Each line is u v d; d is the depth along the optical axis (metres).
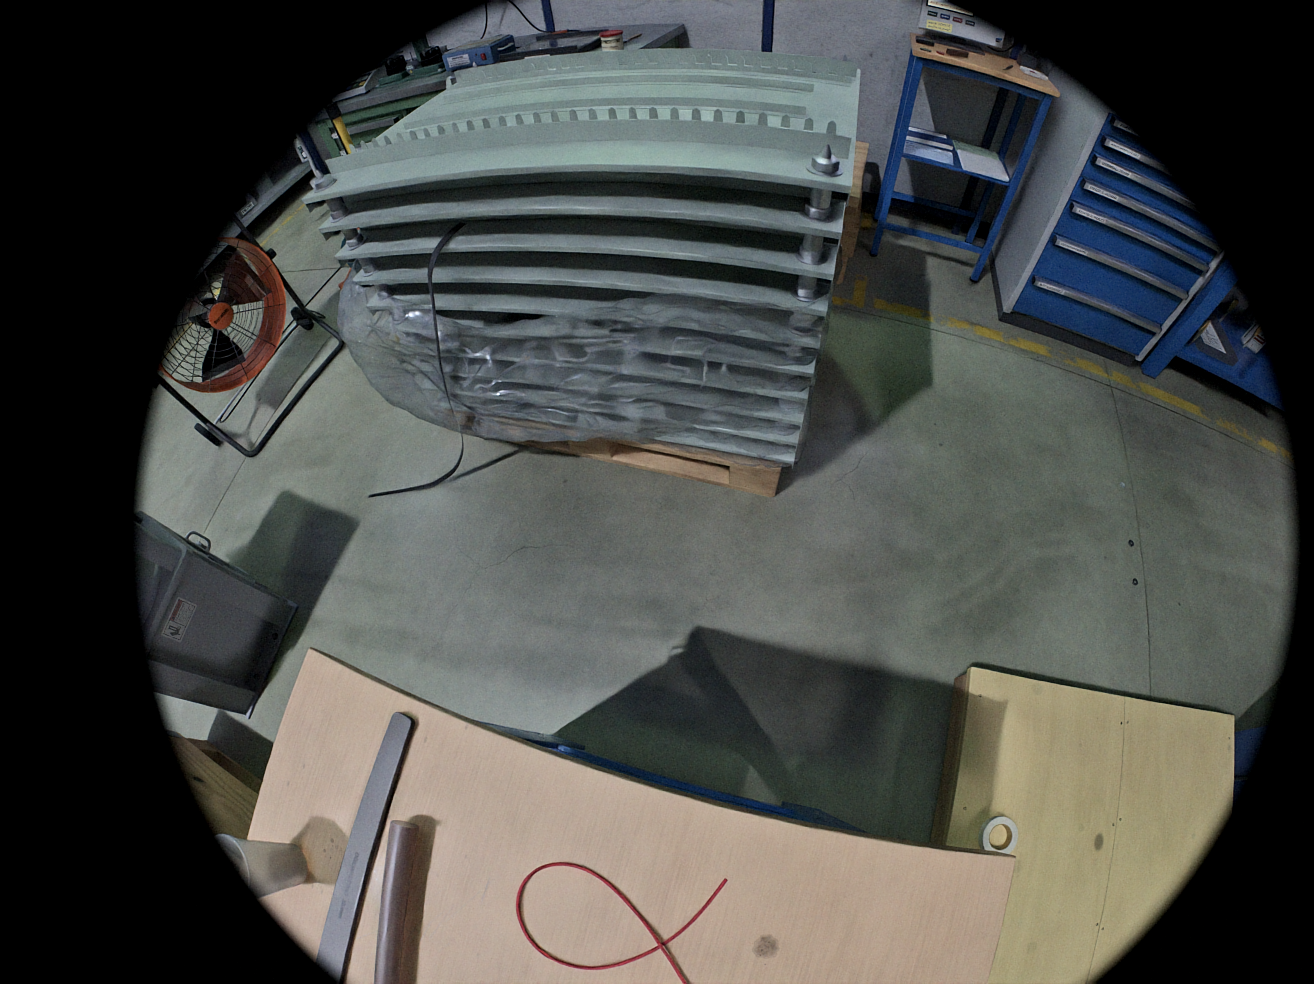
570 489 1.544
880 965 0.327
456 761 0.404
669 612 1.373
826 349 1.791
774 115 0.766
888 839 0.383
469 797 0.390
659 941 0.337
